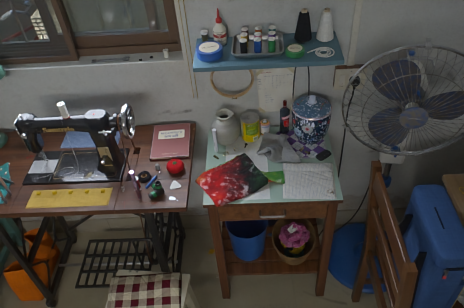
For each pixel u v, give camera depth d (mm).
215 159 1708
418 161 1997
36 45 1653
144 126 1825
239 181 1601
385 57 1619
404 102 1372
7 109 1807
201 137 1906
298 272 1949
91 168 1649
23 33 1766
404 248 1179
